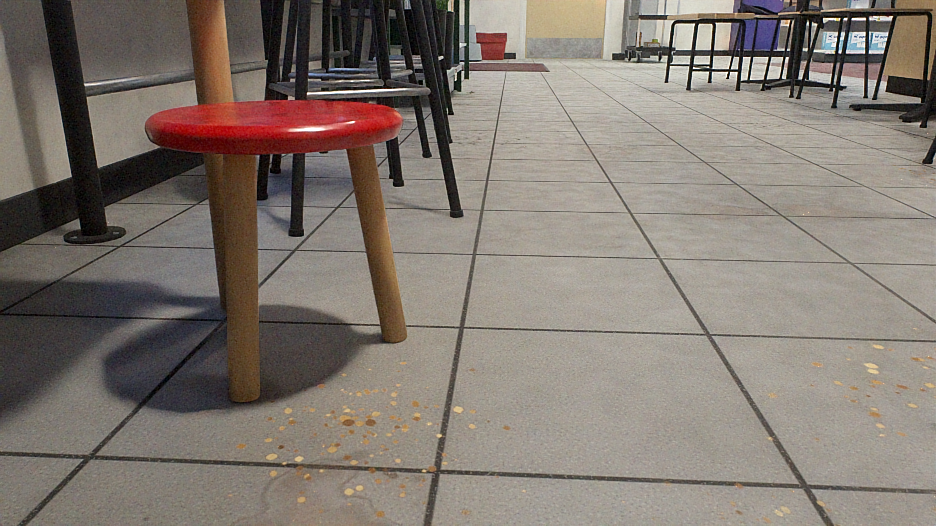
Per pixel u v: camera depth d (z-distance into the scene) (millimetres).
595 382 739
